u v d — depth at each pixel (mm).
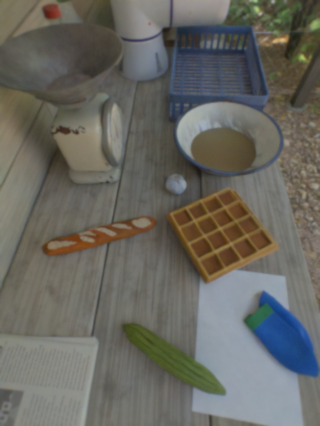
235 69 835
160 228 522
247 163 570
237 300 439
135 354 400
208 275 417
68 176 607
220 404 363
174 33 1070
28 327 427
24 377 383
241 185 577
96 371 390
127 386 378
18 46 430
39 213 552
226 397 367
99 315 434
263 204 547
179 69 845
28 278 473
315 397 364
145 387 377
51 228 530
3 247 473
